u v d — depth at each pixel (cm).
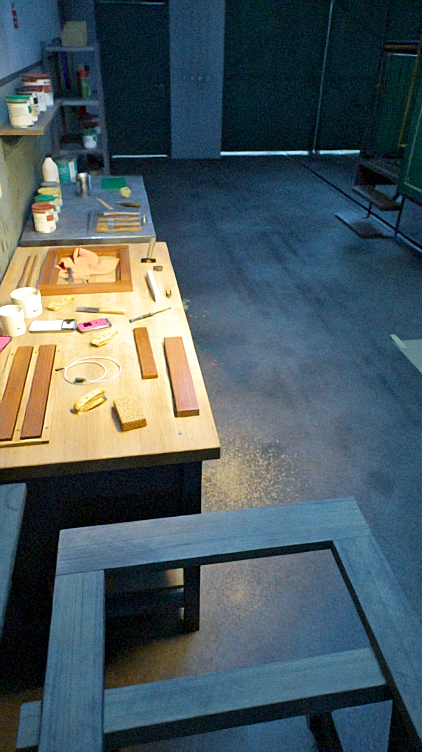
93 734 83.8
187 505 143.6
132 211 292.7
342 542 116.2
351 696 94.8
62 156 338.5
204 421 136.2
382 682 94.6
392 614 102.1
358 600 104.7
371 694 95.7
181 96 792.7
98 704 87.5
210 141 834.8
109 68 775.3
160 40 766.5
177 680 94.2
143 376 151.3
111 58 768.9
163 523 119.7
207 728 92.3
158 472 142.3
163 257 234.3
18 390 143.1
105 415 137.5
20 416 134.5
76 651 94.8
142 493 145.8
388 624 100.3
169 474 143.4
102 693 89.1
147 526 118.9
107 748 90.2
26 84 285.0
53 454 124.5
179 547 114.2
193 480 138.6
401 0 795.2
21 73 303.3
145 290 204.1
